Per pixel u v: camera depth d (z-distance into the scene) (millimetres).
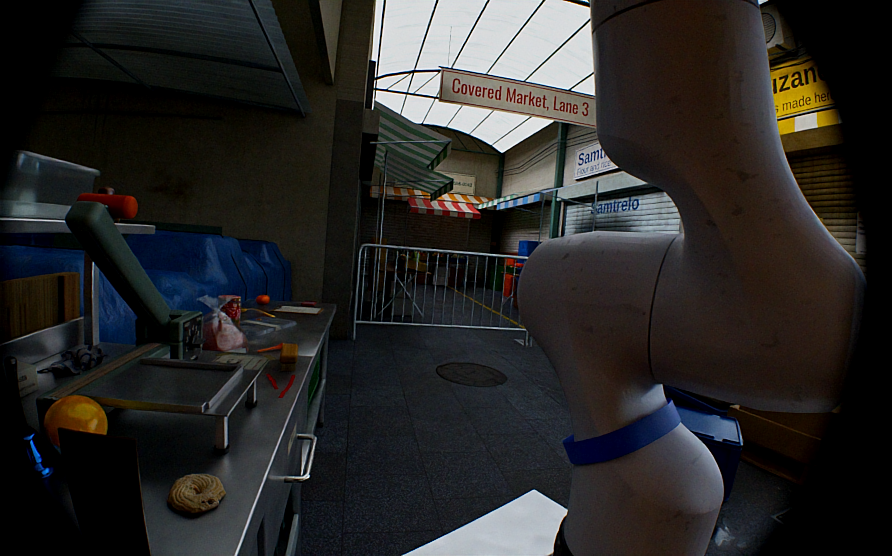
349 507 1563
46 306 738
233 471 428
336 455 1962
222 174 3919
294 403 637
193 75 3295
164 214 3845
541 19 6012
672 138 200
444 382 3198
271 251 3480
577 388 269
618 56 214
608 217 7167
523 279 315
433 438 2241
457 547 443
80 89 3565
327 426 2267
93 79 3518
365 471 1844
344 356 3671
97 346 779
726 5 173
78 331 765
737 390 202
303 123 4020
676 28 185
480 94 5516
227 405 474
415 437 2235
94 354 660
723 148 188
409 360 3721
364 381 3065
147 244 2021
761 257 182
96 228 462
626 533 233
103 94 3622
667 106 198
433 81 8954
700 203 196
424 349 4157
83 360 634
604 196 7326
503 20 6238
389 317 5757
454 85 5442
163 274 1607
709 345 205
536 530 481
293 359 782
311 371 860
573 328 271
